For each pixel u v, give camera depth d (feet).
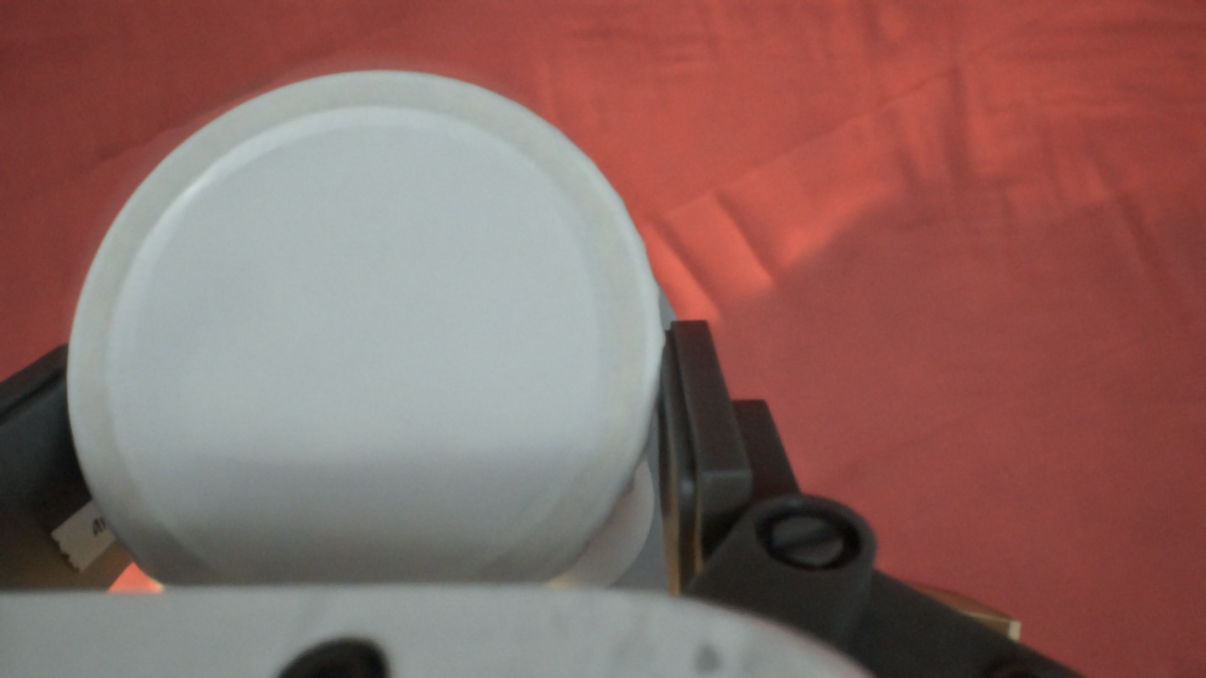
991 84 1.243
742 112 1.254
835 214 1.229
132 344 0.315
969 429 1.181
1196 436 1.168
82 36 1.316
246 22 1.306
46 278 1.269
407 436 0.305
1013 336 1.196
